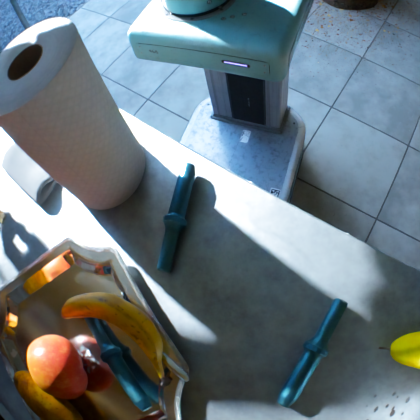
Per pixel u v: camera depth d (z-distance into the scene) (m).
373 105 1.607
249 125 1.219
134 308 0.318
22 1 2.097
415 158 1.486
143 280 0.375
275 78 0.543
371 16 1.931
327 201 1.377
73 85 0.251
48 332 0.324
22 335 0.314
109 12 1.909
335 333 0.359
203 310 0.365
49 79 0.222
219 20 0.522
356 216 1.352
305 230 0.415
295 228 0.416
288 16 0.531
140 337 0.300
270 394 0.323
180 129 1.500
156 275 0.379
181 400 0.310
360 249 0.407
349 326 0.364
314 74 1.677
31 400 0.226
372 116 1.577
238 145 1.189
